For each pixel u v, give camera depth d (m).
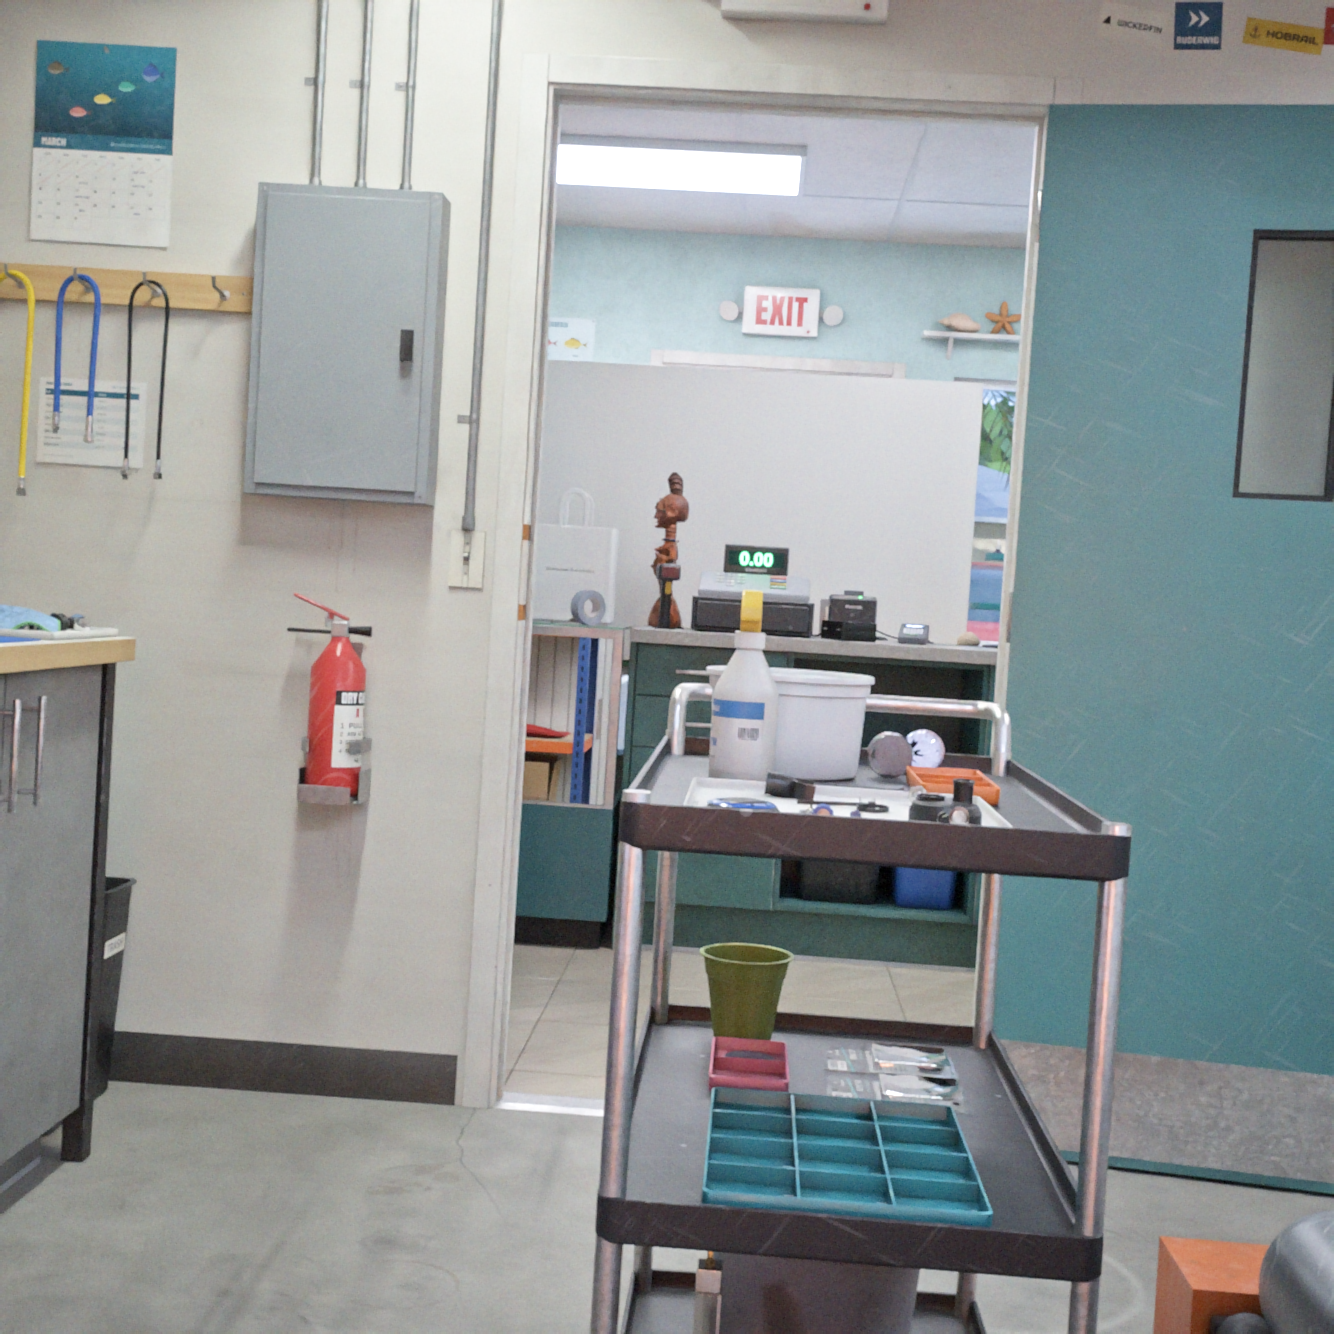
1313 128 3.305
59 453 3.574
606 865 5.165
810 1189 1.674
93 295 3.543
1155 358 3.369
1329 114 3.299
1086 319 3.391
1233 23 3.428
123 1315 2.504
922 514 5.777
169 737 3.588
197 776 3.589
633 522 5.816
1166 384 3.366
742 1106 1.930
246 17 3.526
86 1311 2.510
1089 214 3.384
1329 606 3.323
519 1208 3.018
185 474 3.566
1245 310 3.336
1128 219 3.371
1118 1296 2.799
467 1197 3.056
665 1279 2.328
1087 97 3.447
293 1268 2.703
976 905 5.154
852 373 7.571
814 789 1.794
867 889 5.276
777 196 6.822
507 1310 2.595
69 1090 3.050
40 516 3.585
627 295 7.608
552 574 5.469
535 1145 3.360
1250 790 3.359
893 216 7.048
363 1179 3.115
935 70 3.460
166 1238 2.794
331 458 3.446
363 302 3.432
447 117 3.512
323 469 3.448
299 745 3.575
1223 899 3.374
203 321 3.553
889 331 7.557
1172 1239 2.359
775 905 5.205
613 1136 1.564
